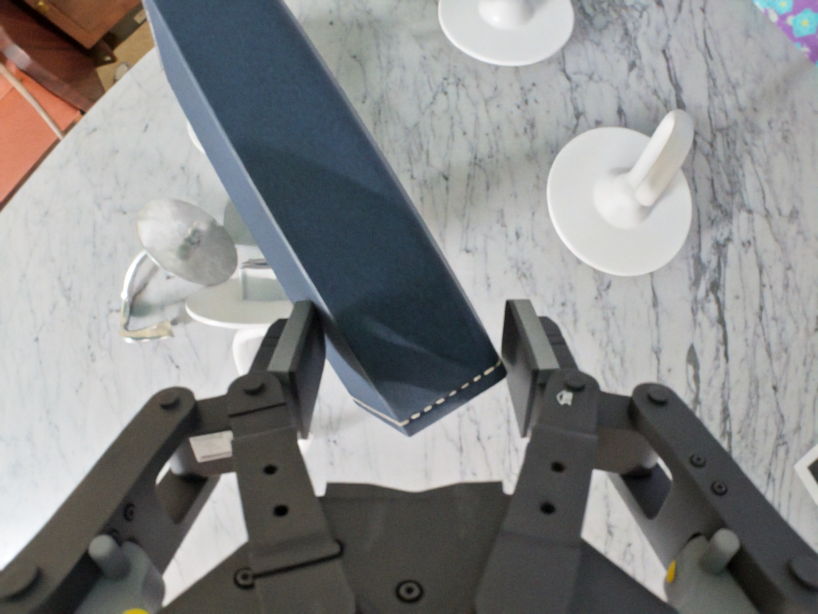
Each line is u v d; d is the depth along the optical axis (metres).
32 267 0.428
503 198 0.364
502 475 0.352
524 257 0.360
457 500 0.077
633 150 0.327
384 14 0.388
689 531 0.076
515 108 0.367
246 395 0.099
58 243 0.423
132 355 0.400
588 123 0.359
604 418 0.099
